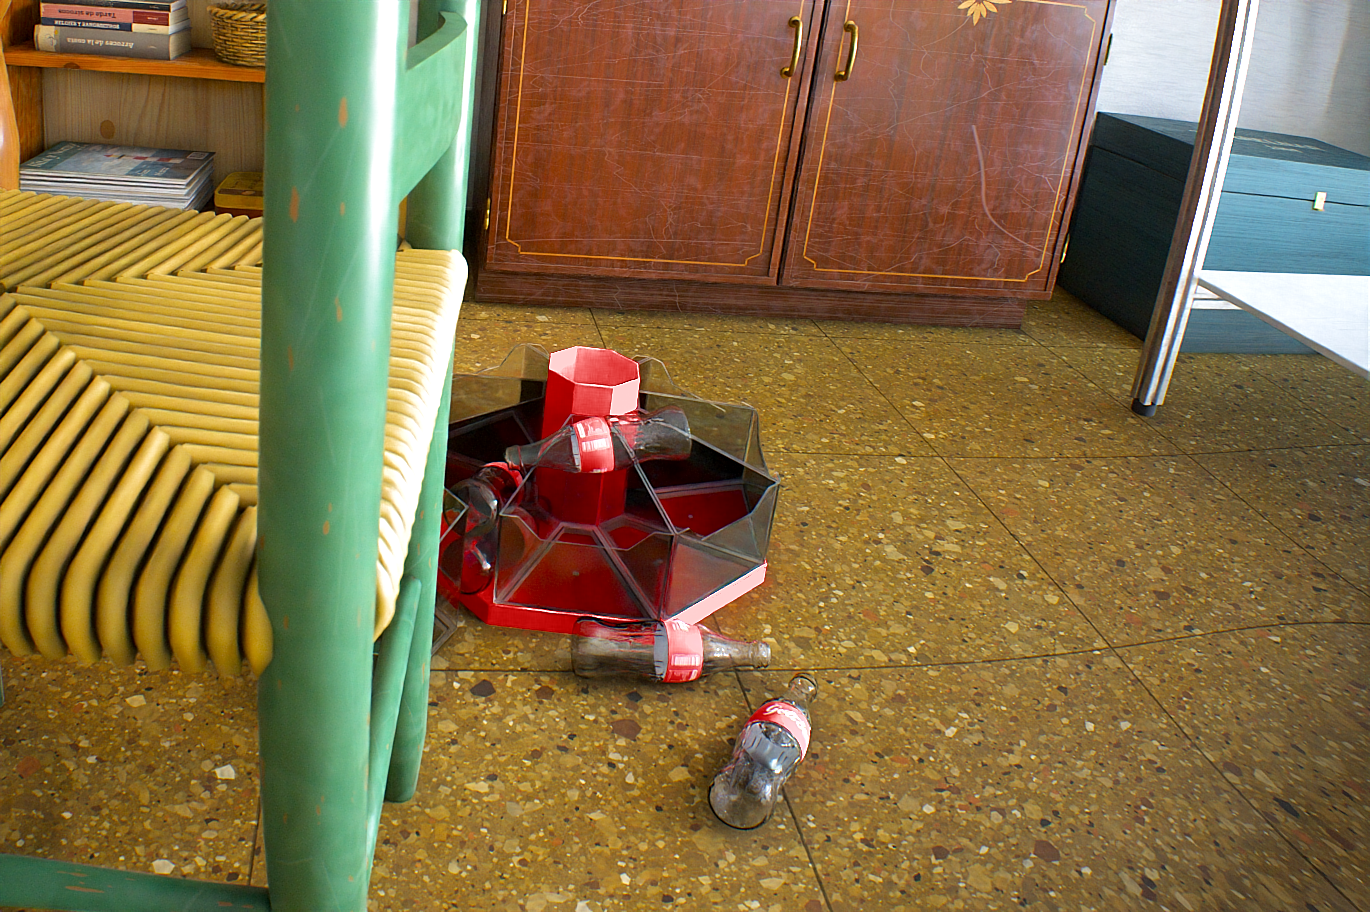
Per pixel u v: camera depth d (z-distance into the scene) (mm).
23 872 327
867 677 899
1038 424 1446
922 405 1477
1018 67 1613
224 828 676
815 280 1682
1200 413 1515
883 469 1281
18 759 700
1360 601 1022
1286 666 907
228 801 702
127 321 439
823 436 1354
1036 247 1708
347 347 262
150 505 319
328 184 248
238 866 644
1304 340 1213
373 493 285
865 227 1666
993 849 695
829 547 1101
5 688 773
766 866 685
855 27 1544
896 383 1546
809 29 1561
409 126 328
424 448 396
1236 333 1773
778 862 689
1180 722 829
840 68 1585
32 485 322
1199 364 1722
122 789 694
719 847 703
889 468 1285
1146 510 1217
